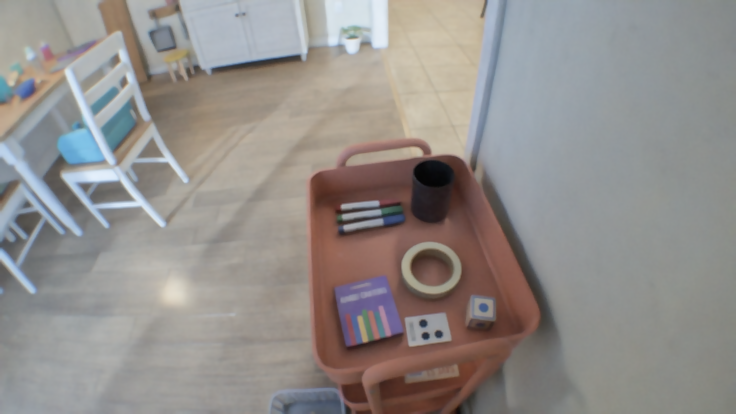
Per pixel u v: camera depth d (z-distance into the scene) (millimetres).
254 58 2749
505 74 535
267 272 1397
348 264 617
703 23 171
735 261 171
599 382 337
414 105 2267
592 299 358
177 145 2086
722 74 166
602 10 280
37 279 1347
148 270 1405
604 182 326
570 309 407
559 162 413
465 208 700
